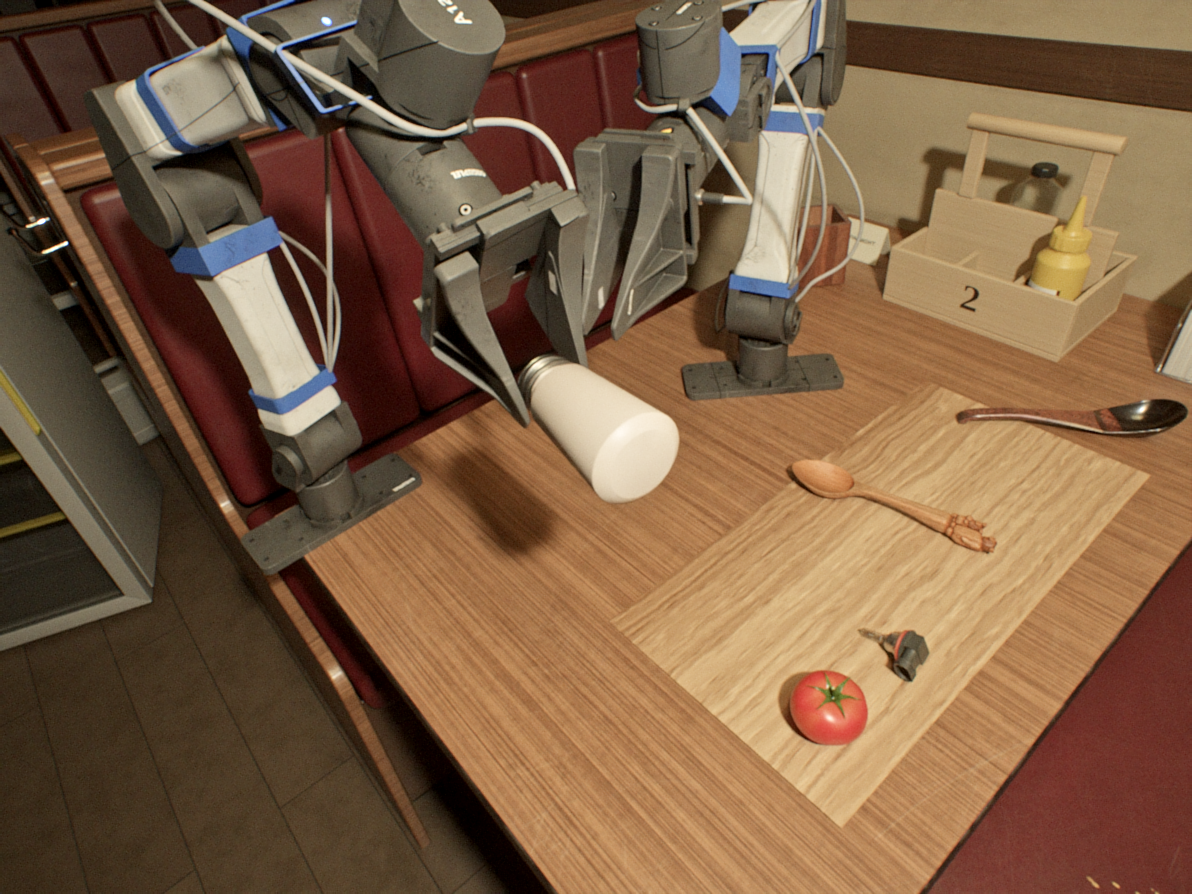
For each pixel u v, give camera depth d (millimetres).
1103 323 1032
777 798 571
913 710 615
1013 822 800
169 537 1948
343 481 816
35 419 1478
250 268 662
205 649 1656
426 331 456
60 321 1737
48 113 2252
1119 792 815
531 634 709
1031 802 814
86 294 2110
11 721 1554
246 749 1458
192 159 618
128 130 568
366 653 1039
